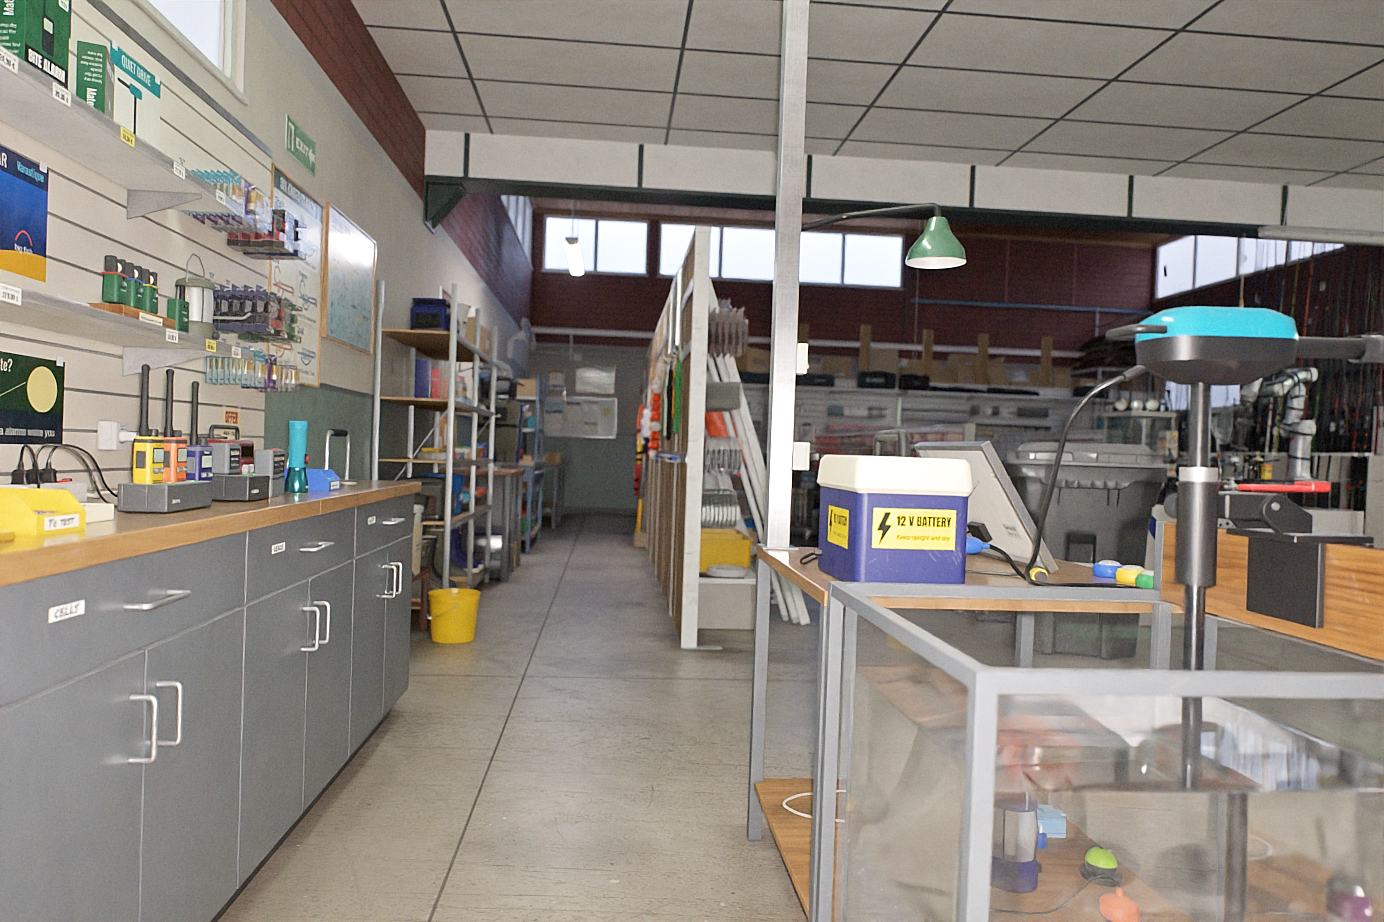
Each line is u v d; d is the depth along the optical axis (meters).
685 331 5.355
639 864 2.294
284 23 3.571
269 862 2.234
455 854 2.313
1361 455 7.320
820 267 14.797
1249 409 6.383
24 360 2.018
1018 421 13.193
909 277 14.854
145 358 2.430
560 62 5.051
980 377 13.238
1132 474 4.762
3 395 1.953
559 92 5.479
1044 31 4.491
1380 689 1.040
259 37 3.332
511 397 8.114
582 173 6.309
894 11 4.343
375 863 2.249
